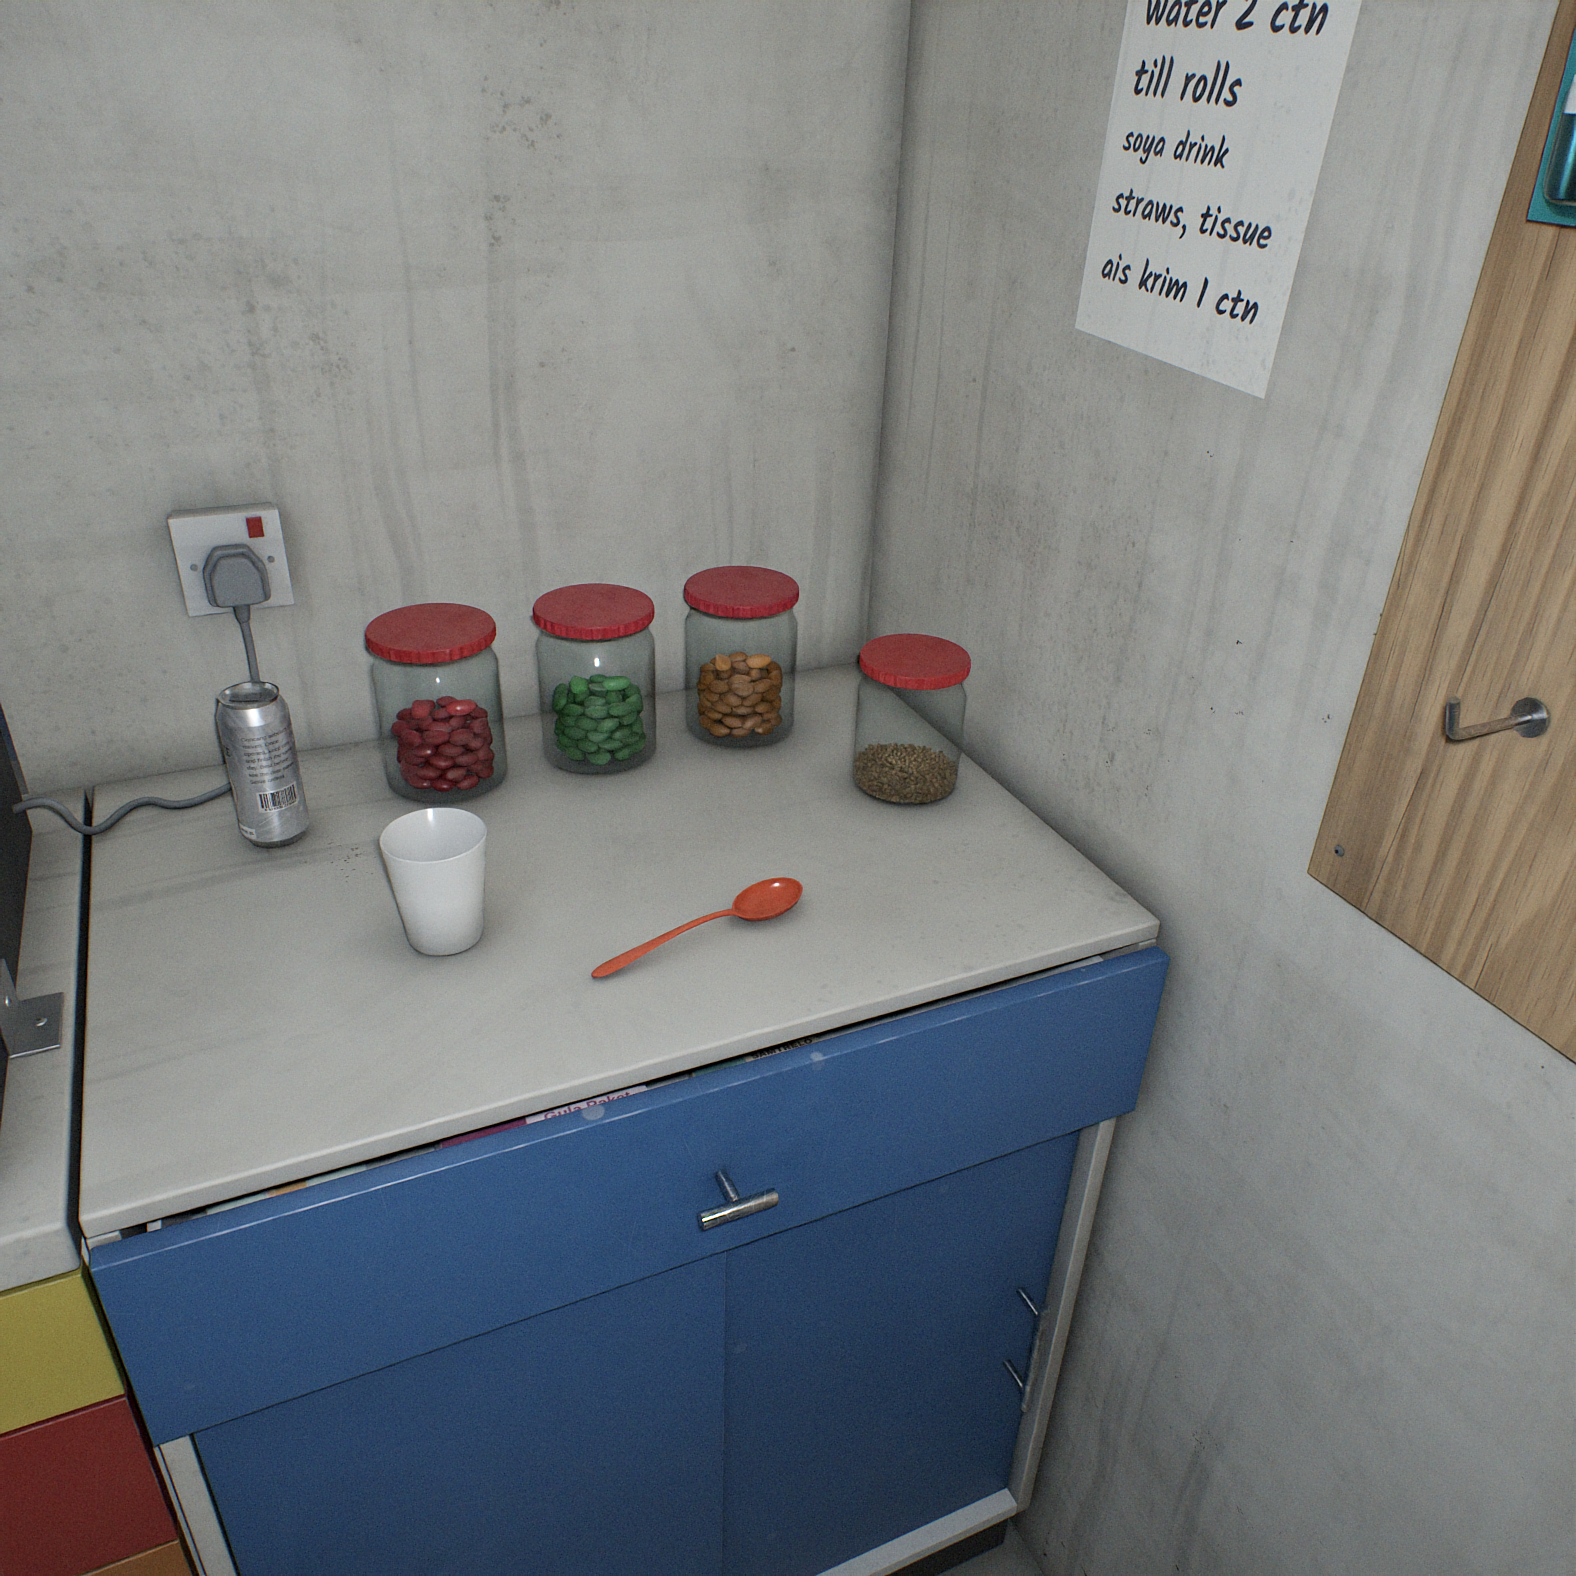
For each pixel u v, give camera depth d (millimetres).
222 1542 889
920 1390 1229
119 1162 751
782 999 902
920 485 1239
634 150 1067
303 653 1152
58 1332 748
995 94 1019
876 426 1287
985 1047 951
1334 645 806
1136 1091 1065
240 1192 752
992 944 967
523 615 1224
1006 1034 954
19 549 1016
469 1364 912
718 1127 870
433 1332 848
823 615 1369
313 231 997
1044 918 999
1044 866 1064
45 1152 756
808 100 1107
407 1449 927
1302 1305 948
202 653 1114
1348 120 727
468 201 1033
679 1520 1126
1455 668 715
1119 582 989
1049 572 1071
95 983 891
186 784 1131
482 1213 815
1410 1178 829
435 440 1111
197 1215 923
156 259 962
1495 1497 813
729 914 966
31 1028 844
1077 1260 1197
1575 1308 733
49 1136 767
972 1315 1203
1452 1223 804
